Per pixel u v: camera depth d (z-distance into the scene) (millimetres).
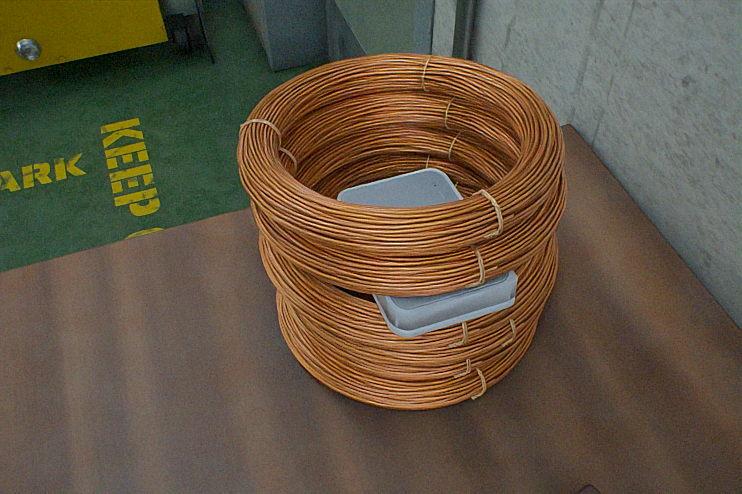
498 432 454
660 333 500
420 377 438
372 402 454
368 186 435
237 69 2142
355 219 347
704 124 489
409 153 515
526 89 426
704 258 527
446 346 413
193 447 449
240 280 531
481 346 420
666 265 537
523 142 400
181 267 539
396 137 496
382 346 397
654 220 571
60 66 2157
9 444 451
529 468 439
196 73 2131
